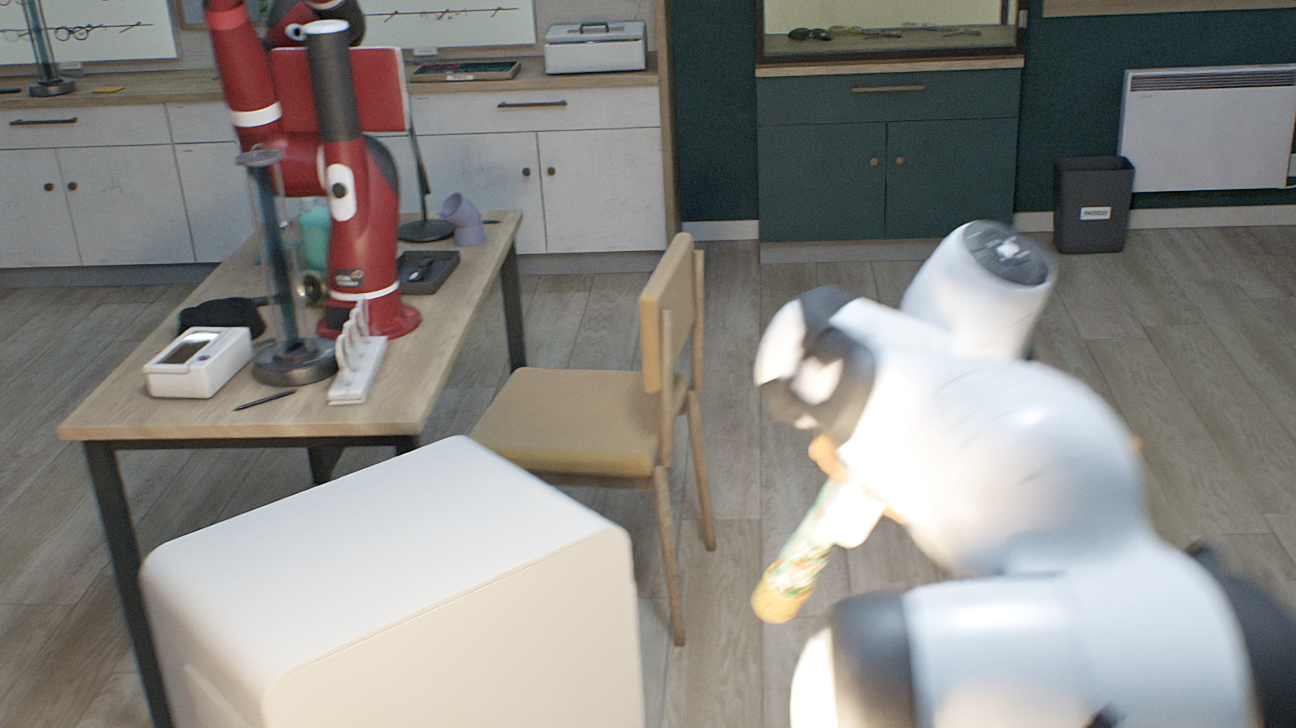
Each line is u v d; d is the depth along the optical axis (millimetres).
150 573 1837
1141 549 618
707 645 3081
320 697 1638
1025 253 974
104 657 3161
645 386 2840
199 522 3699
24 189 5223
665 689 2947
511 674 1818
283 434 2487
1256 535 3370
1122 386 4147
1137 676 562
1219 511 3477
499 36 5193
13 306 5268
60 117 5095
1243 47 5088
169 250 5287
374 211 2751
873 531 3479
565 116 4964
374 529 1869
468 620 1745
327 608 1703
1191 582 596
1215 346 4370
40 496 3878
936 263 991
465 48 5272
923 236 5111
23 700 3030
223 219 5219
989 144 4951
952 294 974
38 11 5273
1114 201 5068
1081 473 617
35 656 3181
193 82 5151
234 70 2677
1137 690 560
